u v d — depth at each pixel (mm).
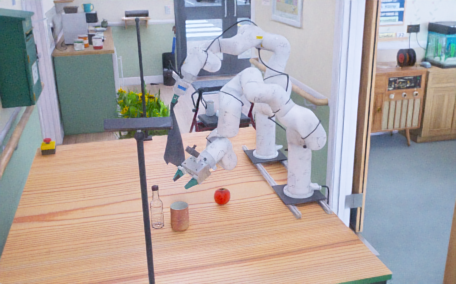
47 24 4924
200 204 2041
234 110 1836
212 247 1731
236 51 2197
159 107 3416
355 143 3214
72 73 5134
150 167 2423
